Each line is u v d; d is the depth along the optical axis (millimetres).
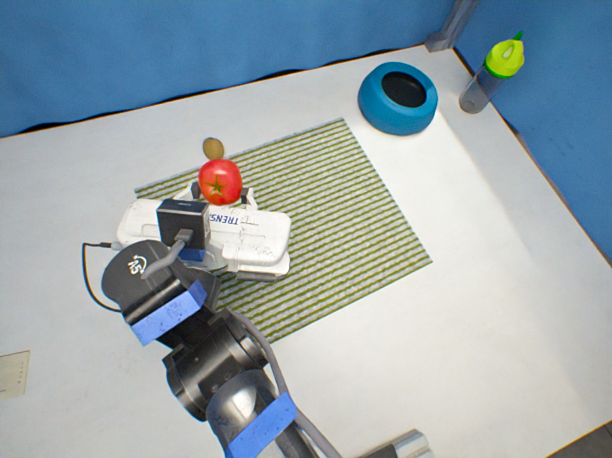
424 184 727
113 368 538
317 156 724
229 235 366
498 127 810
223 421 222
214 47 671
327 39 768
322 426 534
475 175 749
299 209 672
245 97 773
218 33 647
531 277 666
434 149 766
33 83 605
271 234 370
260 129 742
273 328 581
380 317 609
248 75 773
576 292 663
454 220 700
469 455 537
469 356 596
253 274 350
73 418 509
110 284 248
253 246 357
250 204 408
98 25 556
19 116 664
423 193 718
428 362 586
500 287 652
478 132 798
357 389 559
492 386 581
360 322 602
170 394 532
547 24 660
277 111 766
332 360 573
